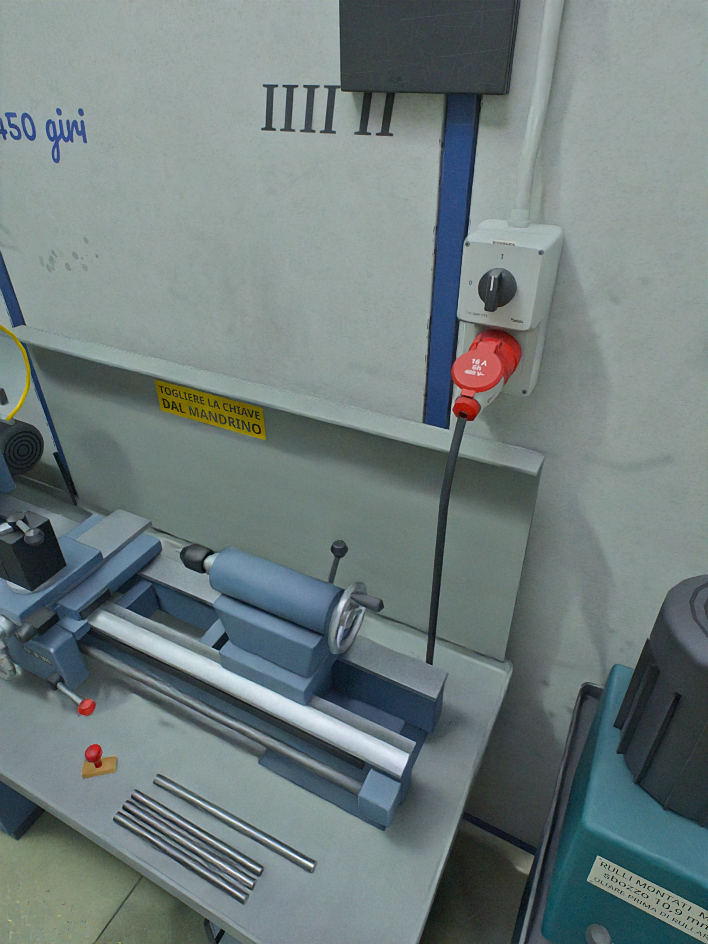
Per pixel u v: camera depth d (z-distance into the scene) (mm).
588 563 1042
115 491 1505
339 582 1281
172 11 890
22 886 1617
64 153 1115
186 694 1019
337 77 829
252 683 972
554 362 890
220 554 943
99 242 1188
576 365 877
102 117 1038
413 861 922
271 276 1042
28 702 1150
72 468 1542
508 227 786
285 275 1028
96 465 1484
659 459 892
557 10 670
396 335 988
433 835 951
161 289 1176
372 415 1005
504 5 685
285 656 921
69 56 1007
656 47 665
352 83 798
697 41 649
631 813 669
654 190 729
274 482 1214
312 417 1013
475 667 1203
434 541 1094
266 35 845
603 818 664
